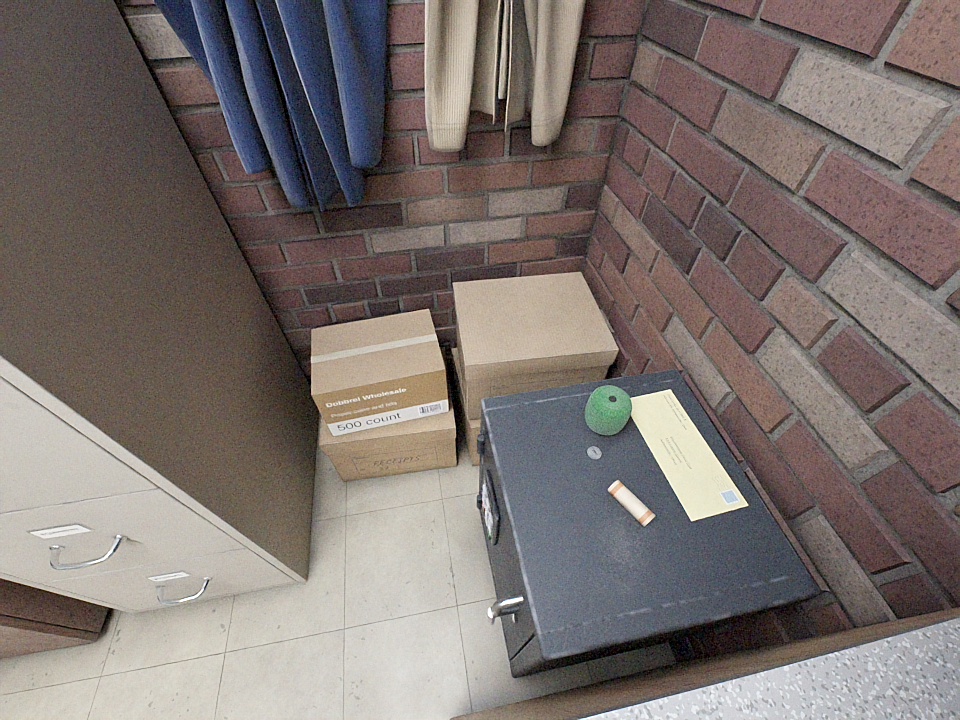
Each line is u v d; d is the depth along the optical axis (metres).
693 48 0.693
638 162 0.900
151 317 0.636
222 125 0.817
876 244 0.461
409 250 1.127
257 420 0.971
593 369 1.068
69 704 0.965
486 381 1.048
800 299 0.563
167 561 0.863
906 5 0.404
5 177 0.426
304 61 0.661
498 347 1.017
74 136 0.528
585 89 0.890
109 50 0.618
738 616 0.585
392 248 1.104
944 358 0.413
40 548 0.714
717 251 0.708
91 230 0.537
